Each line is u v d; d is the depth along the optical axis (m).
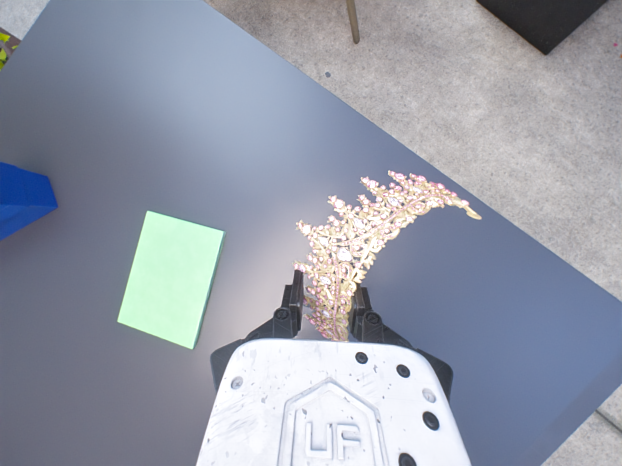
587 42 1.043
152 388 0.441
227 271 0.430
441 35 1.139
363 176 0.401
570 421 0.342
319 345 0.113
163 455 0.431
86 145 0.490
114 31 0.494
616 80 1.019
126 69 0.484
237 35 0.450
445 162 1.107
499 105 1.084
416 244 0.383
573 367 0.343
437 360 0.128
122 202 0.470
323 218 0.408
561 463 0.981
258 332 0.142
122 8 0.493
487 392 0.358
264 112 0.434
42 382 0.478
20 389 0.485
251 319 0.419
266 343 0.114
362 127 0.406
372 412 0.088
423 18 1.155
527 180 1.052
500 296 0.361
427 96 1.134
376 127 0.402
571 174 1.027
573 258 1.011
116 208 0.472
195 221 0.444
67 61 0.508
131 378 0.448
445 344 0.370
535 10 0.983
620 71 1.019
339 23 1.218
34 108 0.515
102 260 0.471
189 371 0.431
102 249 0.472
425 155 1.122
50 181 0.499
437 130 1.120
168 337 0.430
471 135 1.096
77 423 0.461
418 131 1.133
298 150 0.421
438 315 0.373
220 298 0.429
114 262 0.466
